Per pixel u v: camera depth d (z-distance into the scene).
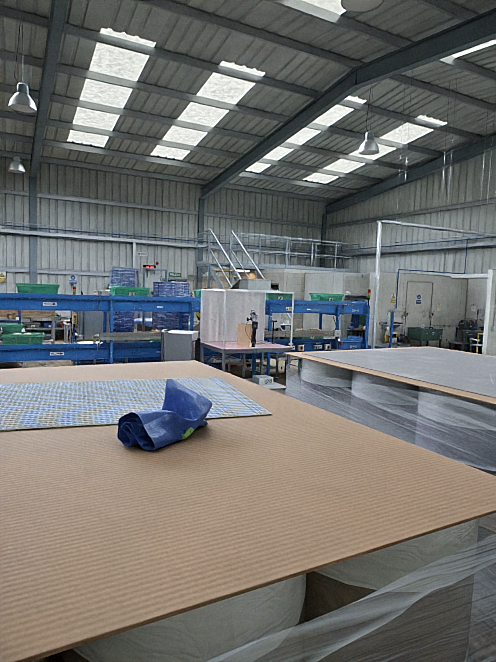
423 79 10.494
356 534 0.467
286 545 0.442
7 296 6.877
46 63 8.778
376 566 0.515
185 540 0.445
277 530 0.469
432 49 8.044
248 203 18.480
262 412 0.907
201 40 9.016
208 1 7.856
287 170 16.140
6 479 0.566
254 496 0.544
